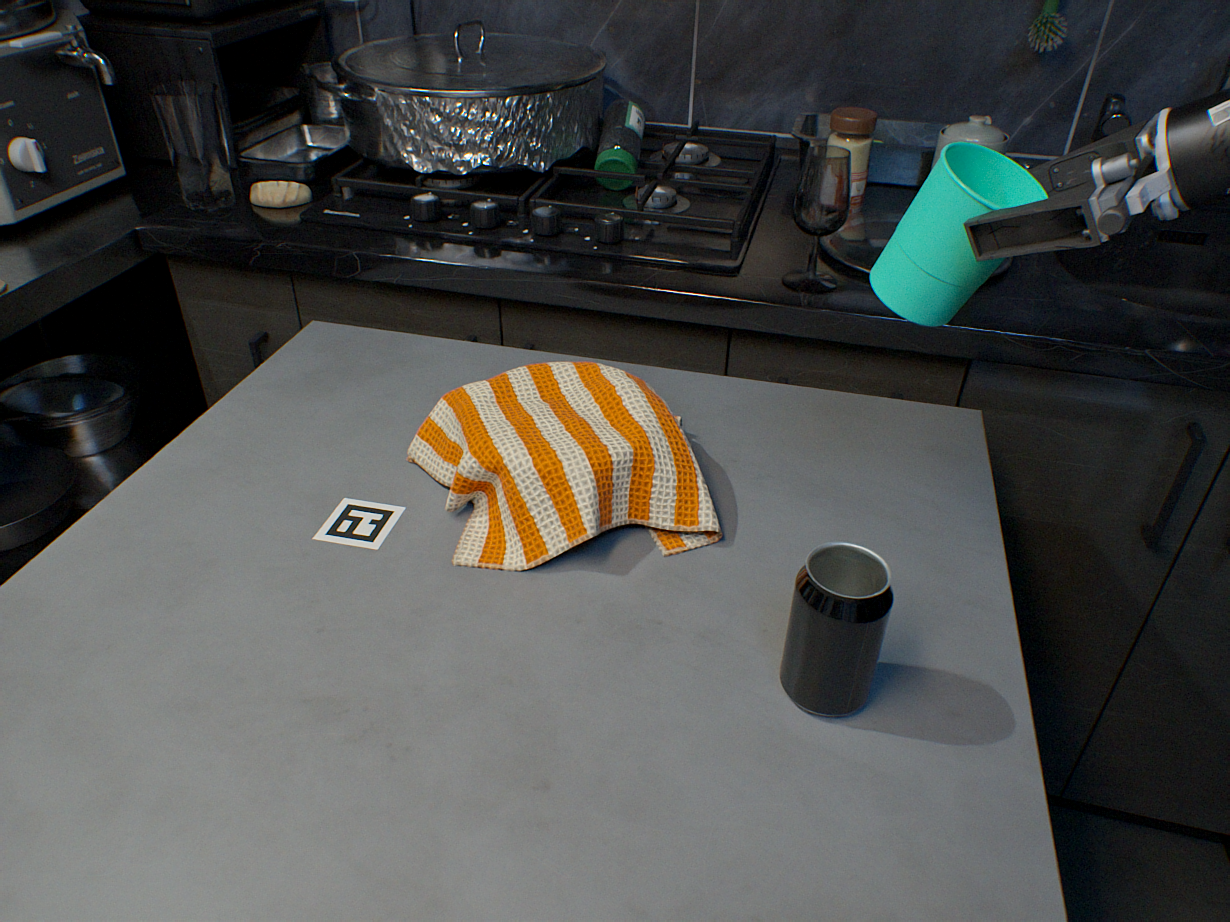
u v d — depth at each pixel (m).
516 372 0.896
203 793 0.601
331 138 1.490
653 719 0.657
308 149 1.493
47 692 0.668
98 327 1.712
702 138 1.431
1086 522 1.141
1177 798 1.354
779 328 1.064
